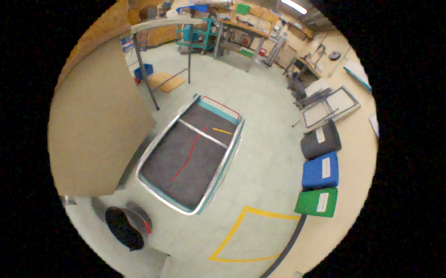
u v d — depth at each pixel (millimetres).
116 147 294
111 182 281
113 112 220
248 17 1483
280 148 847
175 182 456
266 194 629
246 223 504
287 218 525
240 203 576
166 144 532
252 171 697
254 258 298
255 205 579
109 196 348
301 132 1073
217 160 552
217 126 646
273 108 1100
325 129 545
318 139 642
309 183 589
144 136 493
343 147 338
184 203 416
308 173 675
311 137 769
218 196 580
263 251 341
